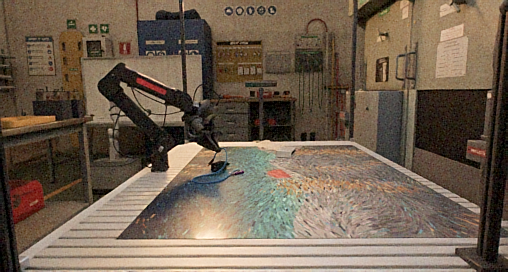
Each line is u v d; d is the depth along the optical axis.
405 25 1.458
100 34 4.490
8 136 1.352
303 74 4.330
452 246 0.510
